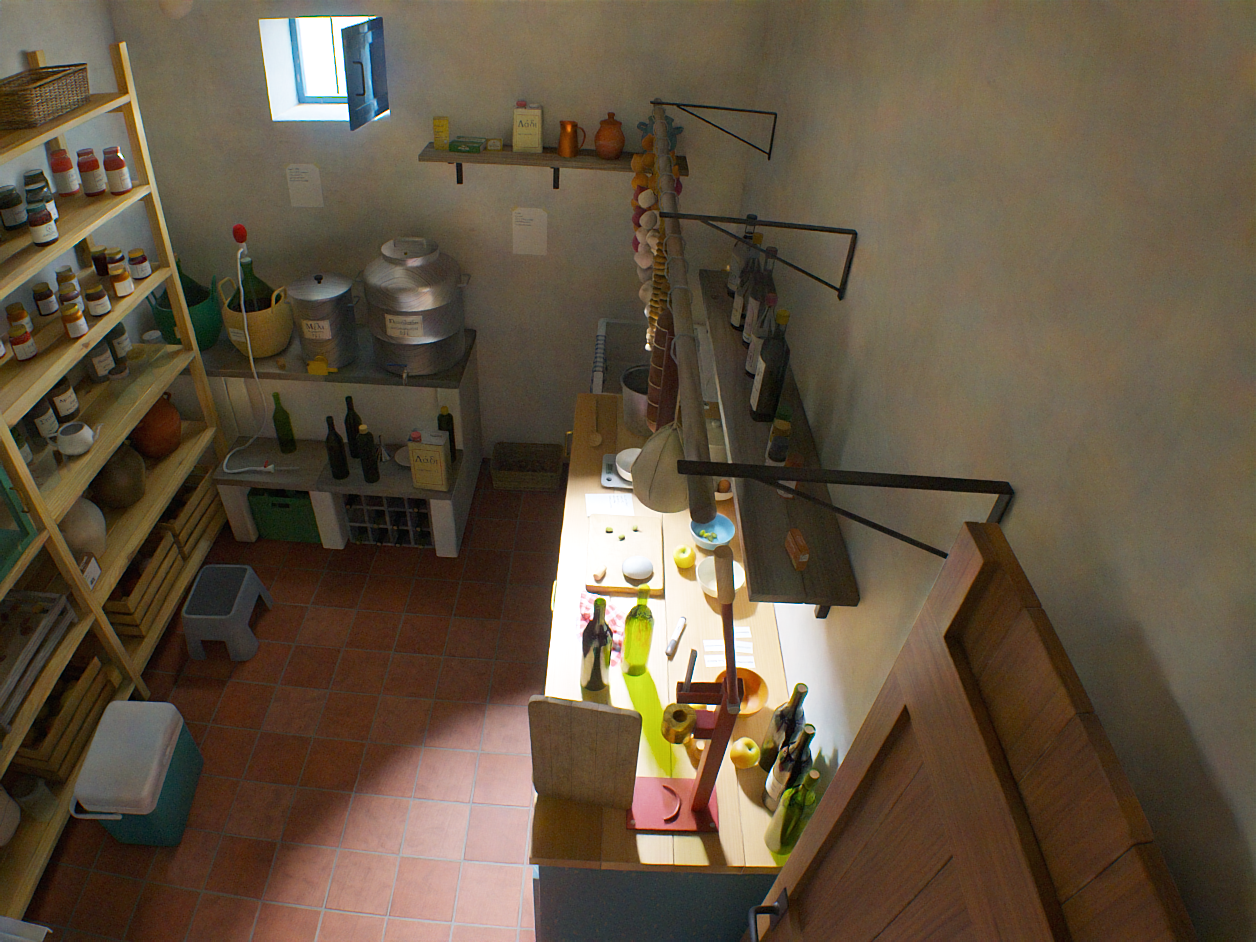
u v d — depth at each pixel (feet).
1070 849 1.859
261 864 7.393
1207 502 1.878
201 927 6.791
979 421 3.295
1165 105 2.030
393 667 9.541
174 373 9.132
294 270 10.819
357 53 8.515
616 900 5.470
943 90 3.717
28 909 6.599
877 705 3.173
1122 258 2.291
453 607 10.393
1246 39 1.662
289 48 9.573
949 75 3.638
